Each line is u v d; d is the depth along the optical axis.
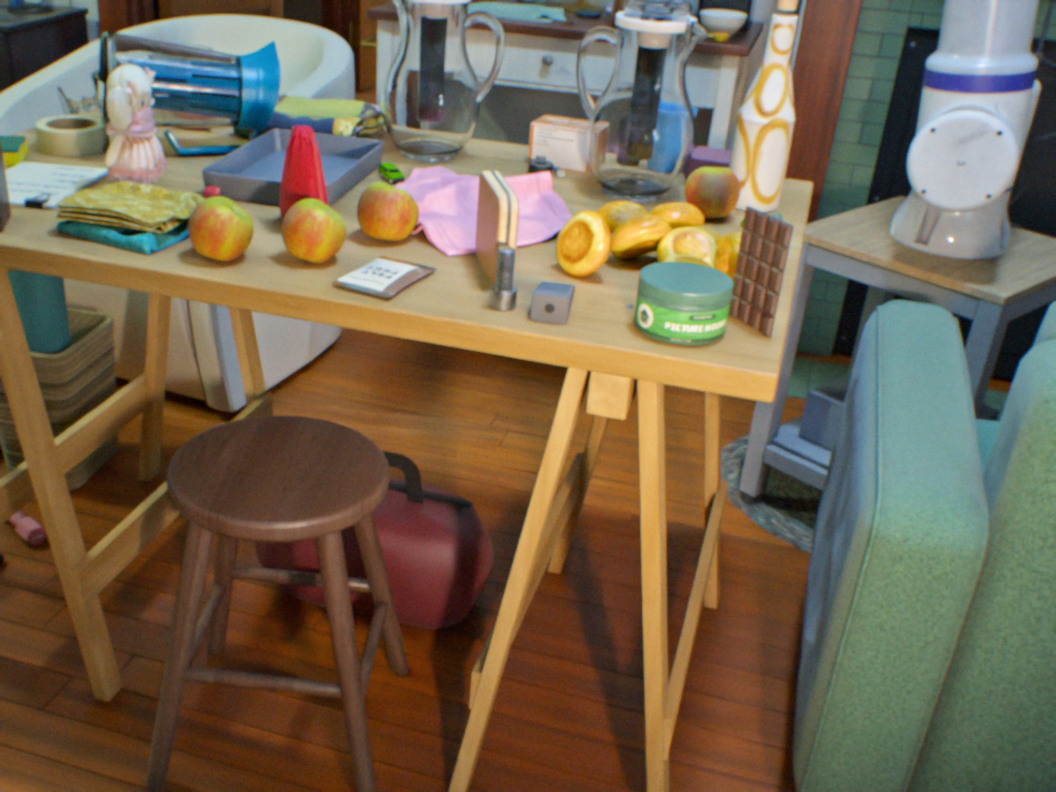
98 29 3.645
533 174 1.549
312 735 1.726
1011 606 1.211
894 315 1.677
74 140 1.684
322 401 2.688
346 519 1.435
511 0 3.143
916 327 1.632
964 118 1.740
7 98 2.587
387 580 1.734
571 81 2.845
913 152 1.794
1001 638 1.230
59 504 1.630
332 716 1.764
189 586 1.495
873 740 1.337
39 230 1.407
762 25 2.960
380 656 1.893
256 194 1.530
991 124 1.727
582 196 1.631
